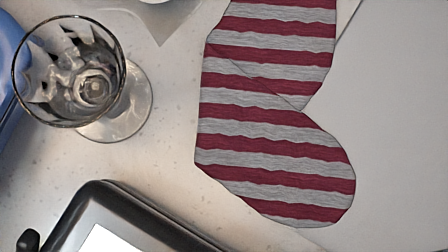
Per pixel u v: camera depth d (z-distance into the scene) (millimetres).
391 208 464
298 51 471
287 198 461
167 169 468
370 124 469
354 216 464
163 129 470
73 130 470
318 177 462
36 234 397
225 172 463
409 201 464
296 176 463
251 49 471
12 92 405
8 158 469
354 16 475
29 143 470
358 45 473
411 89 470
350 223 463
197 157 460
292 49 471
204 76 462
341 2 476
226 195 466
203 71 463
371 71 471
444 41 473
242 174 464
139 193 466
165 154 468
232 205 465
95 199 387
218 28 472
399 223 463
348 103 470
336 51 473
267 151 465
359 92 470
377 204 464
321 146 465
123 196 394
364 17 475
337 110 470
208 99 460
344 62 472
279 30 472
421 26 474
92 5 477
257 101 465
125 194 398
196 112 470
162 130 470
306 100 468
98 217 386
